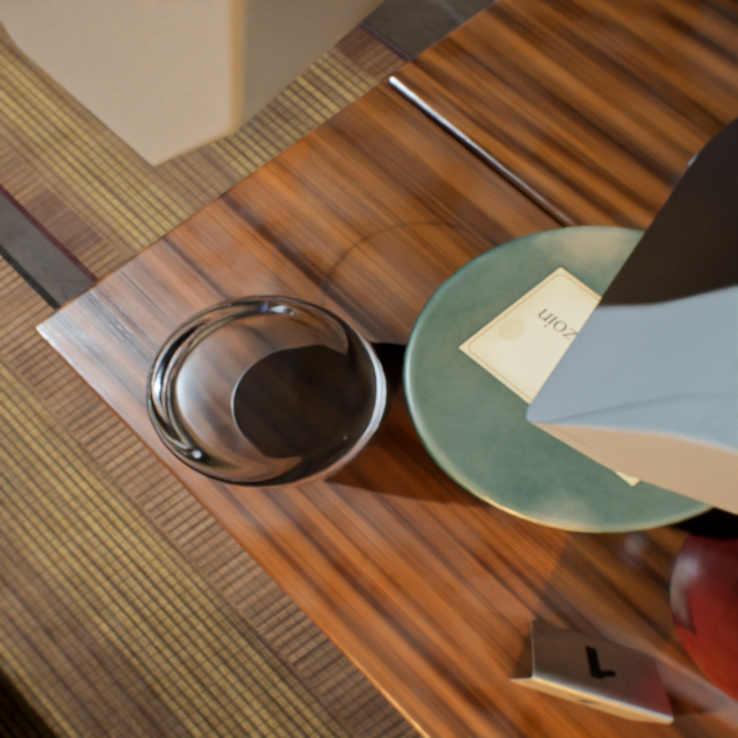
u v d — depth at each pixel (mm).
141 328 306
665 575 265
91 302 311
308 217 306
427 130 307
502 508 196
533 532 273
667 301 59
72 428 1263
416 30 1325
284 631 1160
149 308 307
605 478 194
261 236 307
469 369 204
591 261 205
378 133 309
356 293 298
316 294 300
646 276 69
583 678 238
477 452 200
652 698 235
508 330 204
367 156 308
